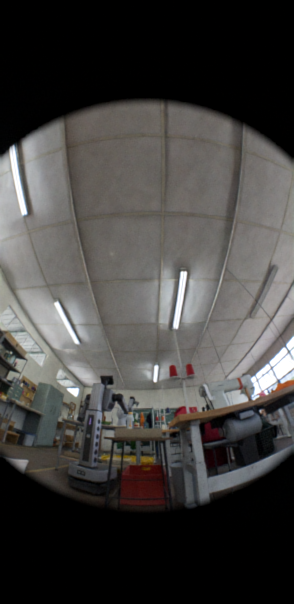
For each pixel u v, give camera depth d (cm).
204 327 357.3
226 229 204.1
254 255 230.2
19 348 251.3
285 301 305.3
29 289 272.1
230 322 349.1
